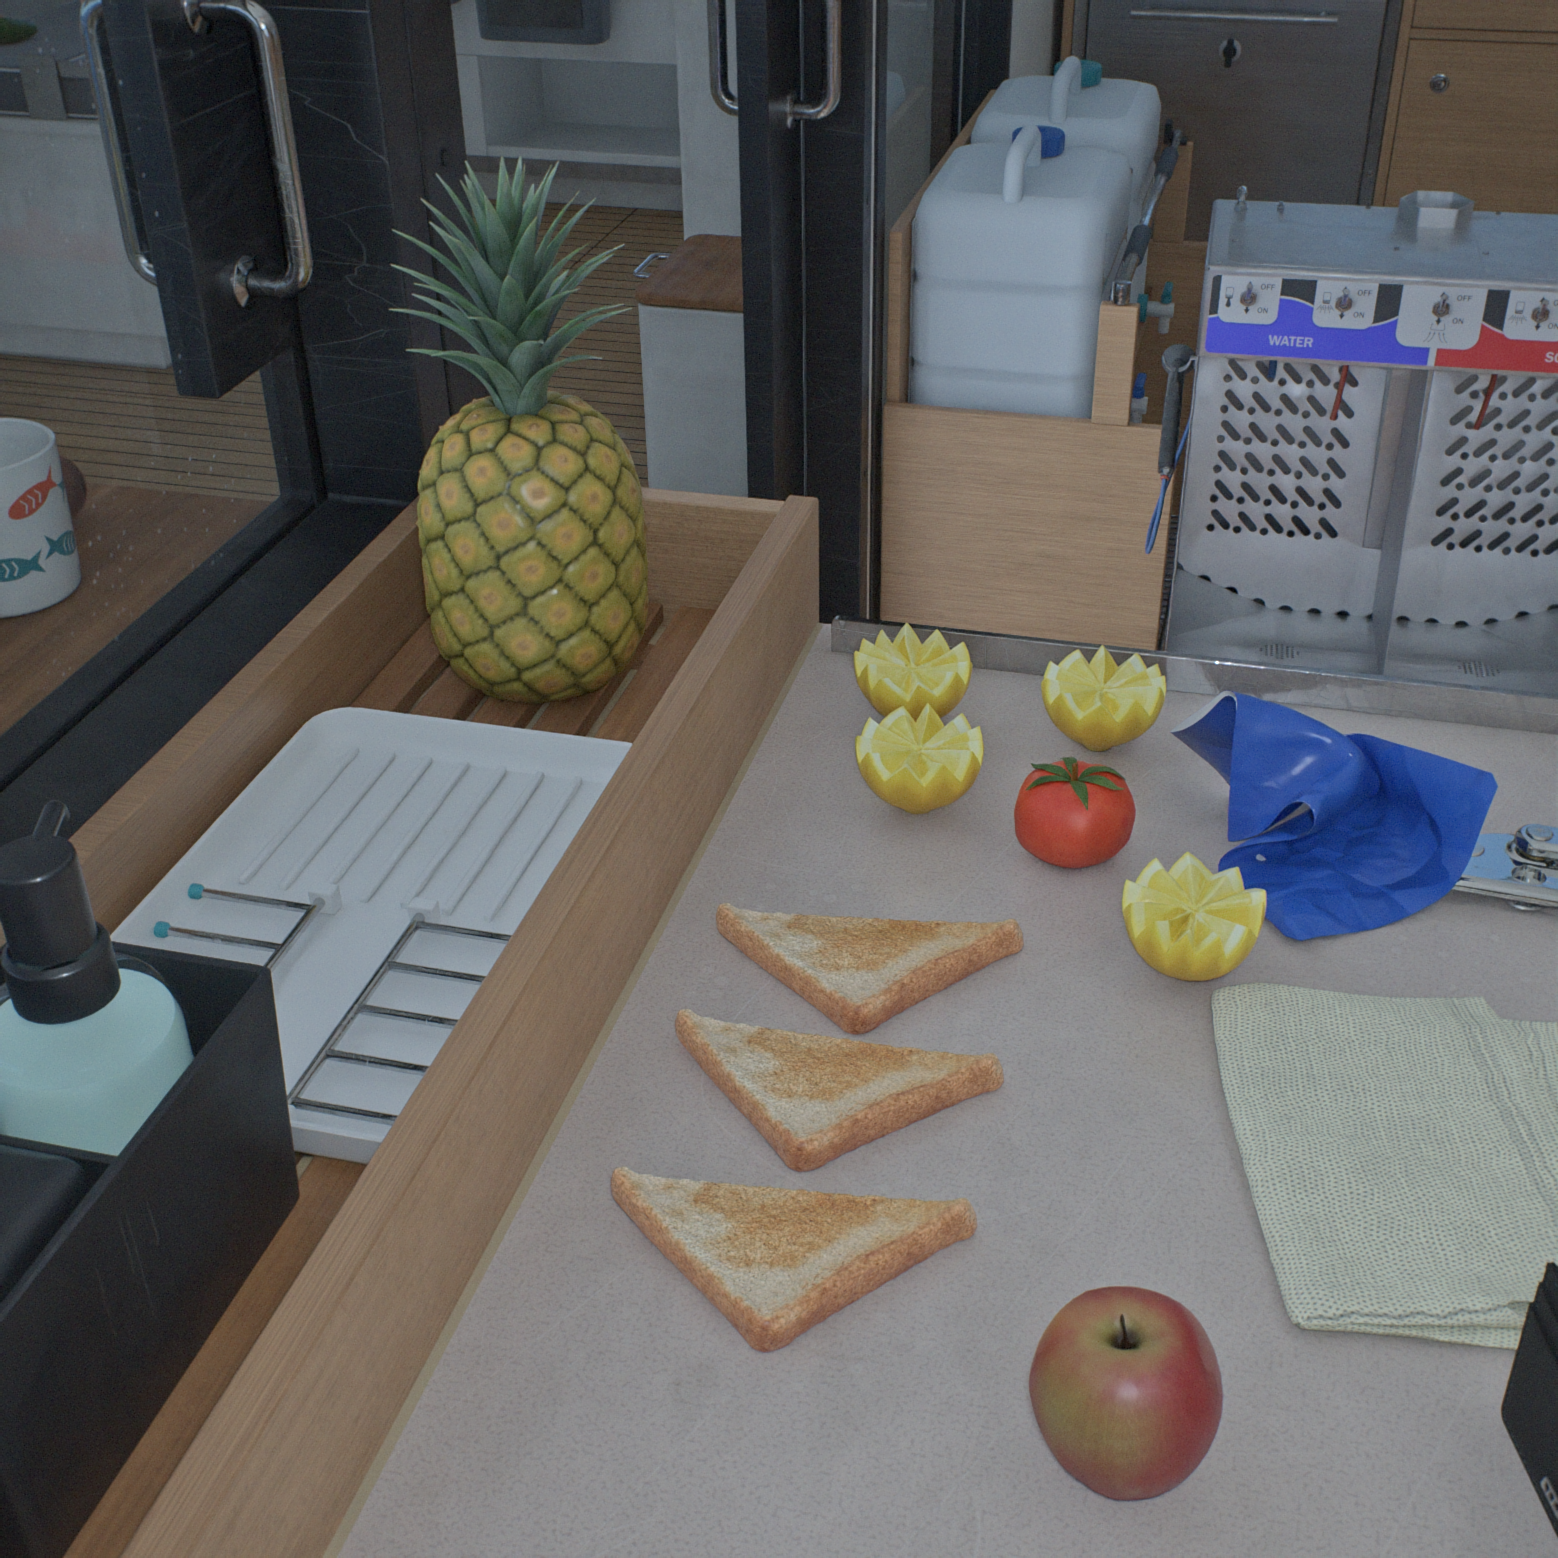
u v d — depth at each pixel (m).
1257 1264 0.702
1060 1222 0.720
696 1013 0.826
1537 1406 0.612
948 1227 0.704
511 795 0.941
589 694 1.031
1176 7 3.385
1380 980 0.839
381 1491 0.624
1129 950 0.859
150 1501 0.607
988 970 0.848
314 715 0.992
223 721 0.904
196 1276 0.643
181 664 0.978
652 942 0.865
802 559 1.063
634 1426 0.645
